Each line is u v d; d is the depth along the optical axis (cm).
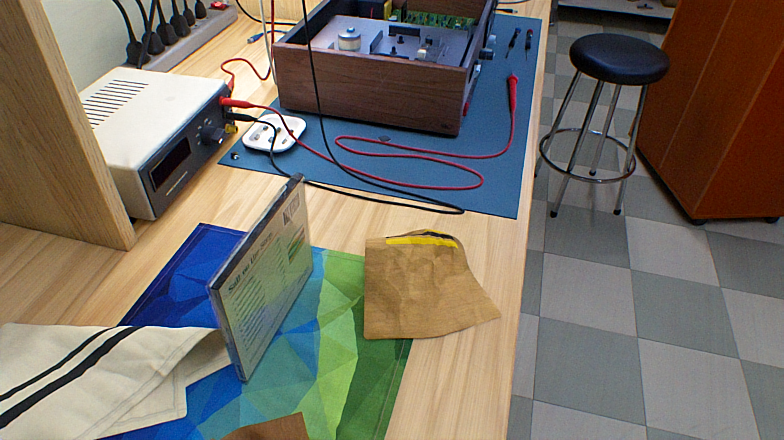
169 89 65.2
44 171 49.7
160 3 92.8
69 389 42.0
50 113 44.1
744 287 175.4
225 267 37.0
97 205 51.0
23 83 42.6
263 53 93.1
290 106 75.9
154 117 60.1
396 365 45.4
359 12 98.0
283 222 43.5
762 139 169.7
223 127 68.5
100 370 43.6
